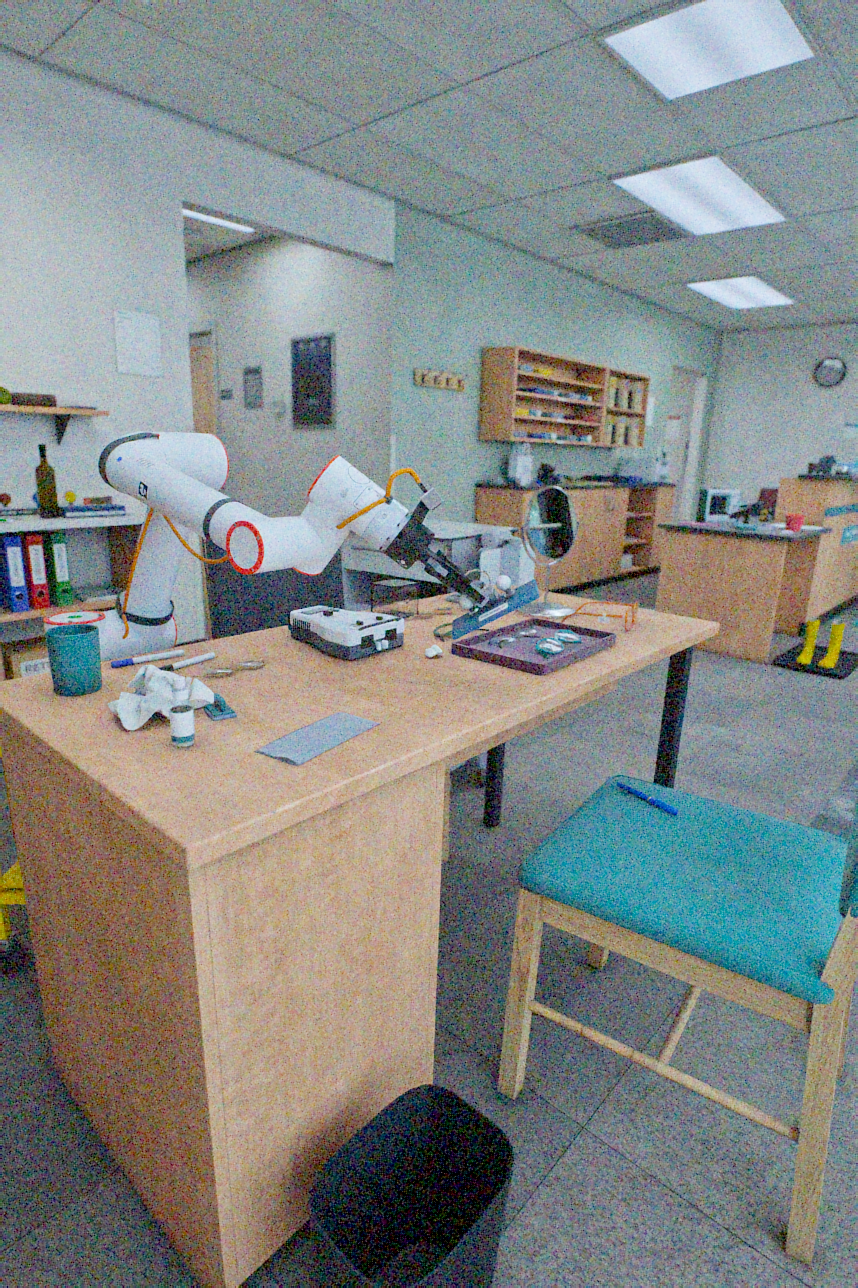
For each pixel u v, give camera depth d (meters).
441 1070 1.281
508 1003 1.187
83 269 2.949
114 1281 0.928
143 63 2.676
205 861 0.671
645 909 1.012
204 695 1.018
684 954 0.995
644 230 4.483
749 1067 1.303
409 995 1.035
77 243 2.910
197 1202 0.869
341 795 0.795
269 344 5.131
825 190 3.726
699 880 1.078
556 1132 1.167
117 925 0.868
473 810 2.238
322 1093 0.928
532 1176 1.092
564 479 6.106
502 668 1.233
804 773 2.568
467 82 2.767
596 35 2.413
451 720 0.987
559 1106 1.215
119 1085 0.996
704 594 4.134
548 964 1.563
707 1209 1.048
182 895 0.715
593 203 4.067
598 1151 1.135
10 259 2.743
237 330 5.360
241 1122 0.823
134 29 2.451
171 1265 0.951
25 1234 0.980
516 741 2.788
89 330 3.019
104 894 0.879
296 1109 0.895
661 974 1.540
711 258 5.087
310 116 3.092
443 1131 0.945
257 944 0.785
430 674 1.188
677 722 1.668
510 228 4.579
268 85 2.821
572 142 3.276
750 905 1.005
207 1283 0.906
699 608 4.170
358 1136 0.868
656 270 5.460
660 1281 0.951
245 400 5.437
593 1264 0.970
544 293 5.361
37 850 1.048
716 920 0.979
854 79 2.625
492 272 4.873
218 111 3.062
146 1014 0.859
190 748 0.868
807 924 0.969
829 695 3.449
